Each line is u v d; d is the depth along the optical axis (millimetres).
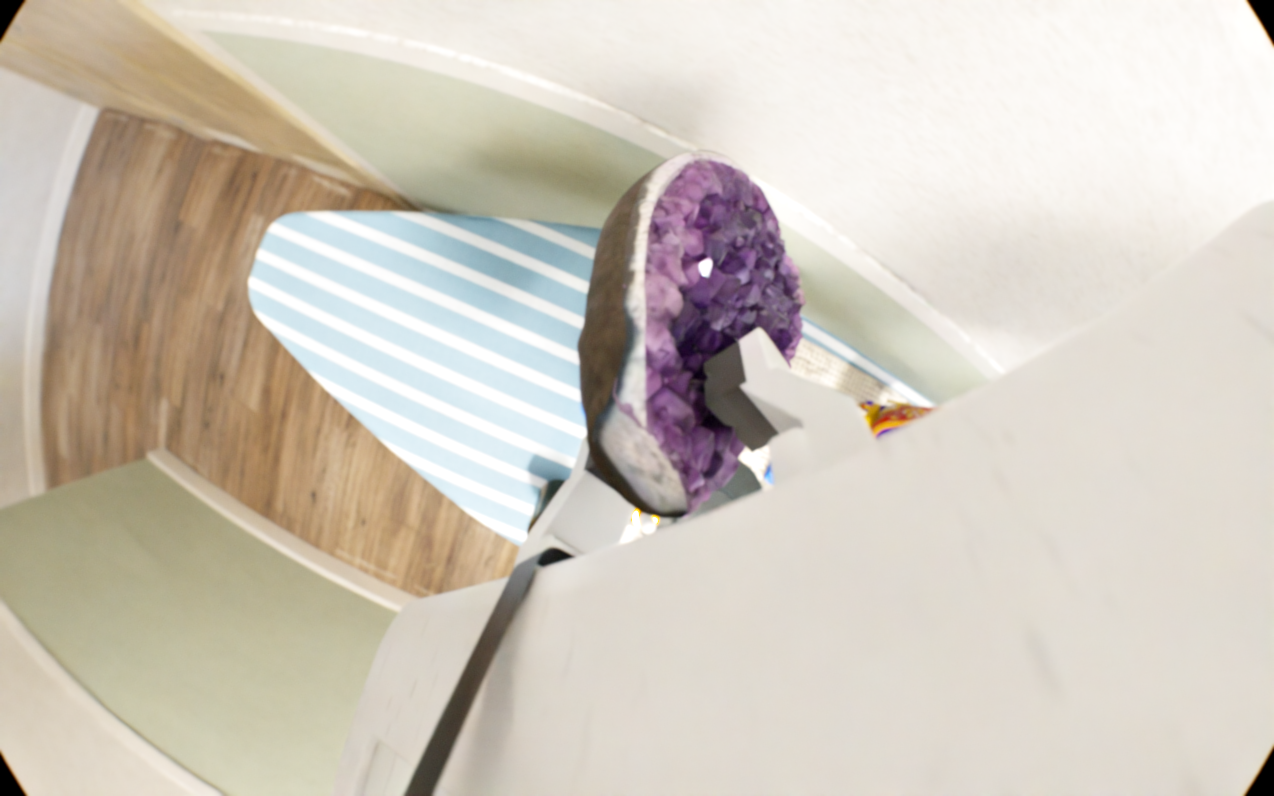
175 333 981
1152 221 87
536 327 365
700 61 176
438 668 58
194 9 158
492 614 54
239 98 451
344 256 326
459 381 363
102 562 514
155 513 793
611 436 67
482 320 357
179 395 1018
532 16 175
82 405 898
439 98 315
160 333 964
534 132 340
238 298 1019
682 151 272
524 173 469
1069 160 101
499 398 370
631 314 68
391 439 361
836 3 105
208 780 339
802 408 52
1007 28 72
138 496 781
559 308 365
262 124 608
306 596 989
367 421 355
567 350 372
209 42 224
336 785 52
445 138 424
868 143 179
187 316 983
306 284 324
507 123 336
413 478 1212
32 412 766
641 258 75
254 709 558
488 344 361
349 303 335
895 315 387
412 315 346
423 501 1228
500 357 365
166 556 713
